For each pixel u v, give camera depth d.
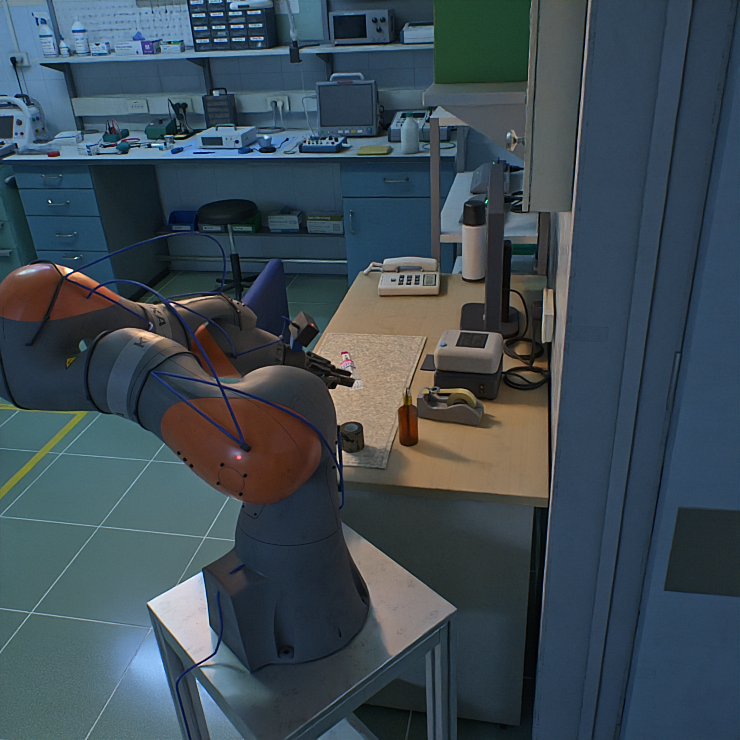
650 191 0.986
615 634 1.386
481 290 2.399
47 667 2.073
